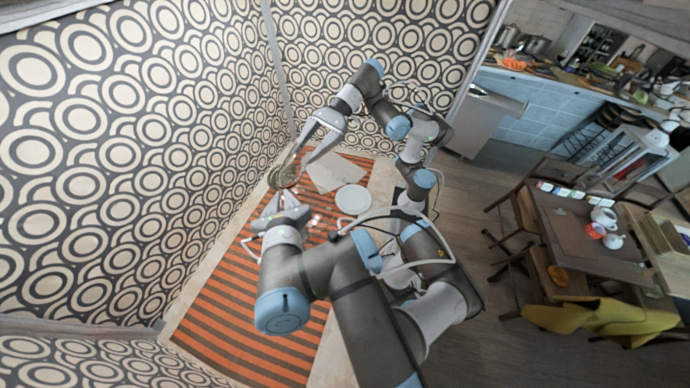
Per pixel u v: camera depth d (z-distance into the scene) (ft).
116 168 1.377
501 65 6.057
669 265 2.777
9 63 0.728
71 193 1.138
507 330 4.207
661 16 0.417
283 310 0.612
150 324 1.914
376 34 2.283
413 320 0.648
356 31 2.321
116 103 1.273
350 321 0.591
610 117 5.836
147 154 1.577
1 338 0.791
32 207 0.951
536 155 8.201
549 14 8.893
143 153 1.544
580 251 3.029
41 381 0.723
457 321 0.852
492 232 5.824
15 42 0.725
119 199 1.443
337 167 3.602
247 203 3.086
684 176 6.315
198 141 2.038
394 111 1.518
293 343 1.972
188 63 1.702
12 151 0.822
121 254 1.534
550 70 5.913
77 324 1.242
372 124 3.333
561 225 3.358
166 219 1.889
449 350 4.013
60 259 1.128
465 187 6.952
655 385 3.181
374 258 0.703
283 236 0.901
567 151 8.070
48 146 0.975
